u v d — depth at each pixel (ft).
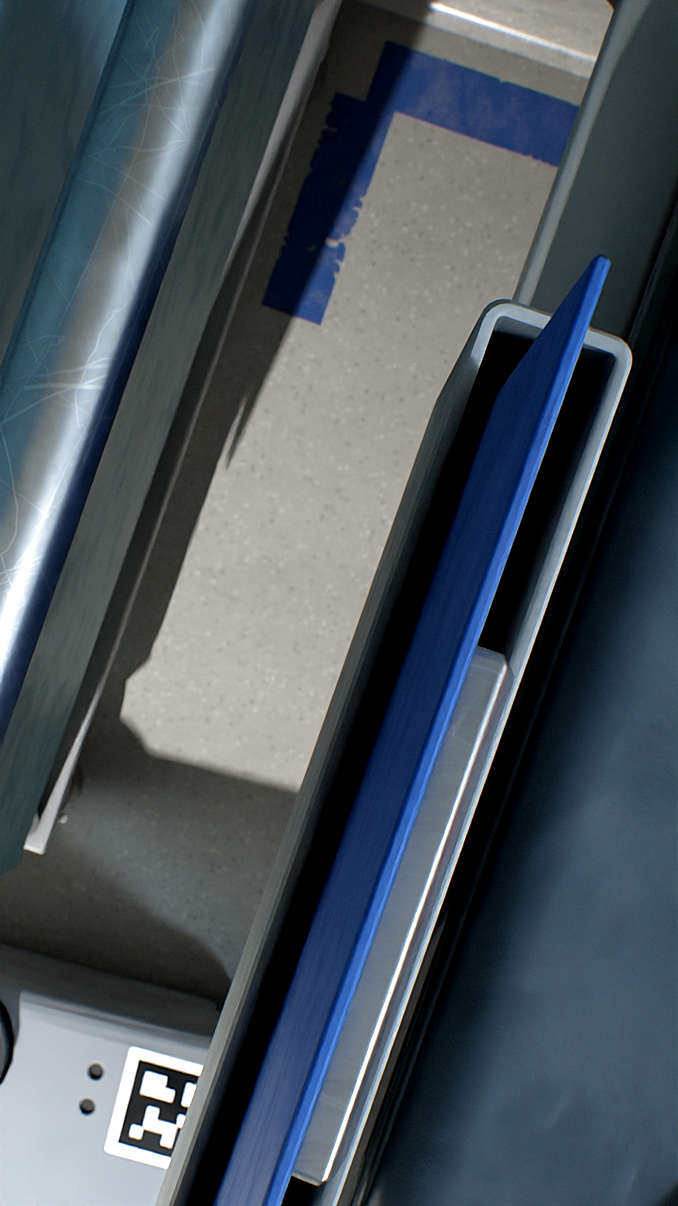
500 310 1.741
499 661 1.236
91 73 1.934
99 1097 4.097
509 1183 2.164
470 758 1.237
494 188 4.571
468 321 4.574
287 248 4.596
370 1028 1.239
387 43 4.582
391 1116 2.246
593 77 2.499
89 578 3.374
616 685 2.162
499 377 2.021
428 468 1.746
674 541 2.156
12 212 1.800
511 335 1.812
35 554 1.243
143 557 4.143
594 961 2.158
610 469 2.346
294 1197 2.008
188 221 3.040
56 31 1.725
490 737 1.274
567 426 1.966
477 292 4.573
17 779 3.348
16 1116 4.107
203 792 4.611
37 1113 4.105
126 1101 4.095
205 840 4.611
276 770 4.601
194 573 4.612
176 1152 2.115
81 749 4.204
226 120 3.072
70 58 1.817
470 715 1.236
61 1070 4.102
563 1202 2.161
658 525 2.163
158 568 4.617
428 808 1.238
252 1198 1.312
